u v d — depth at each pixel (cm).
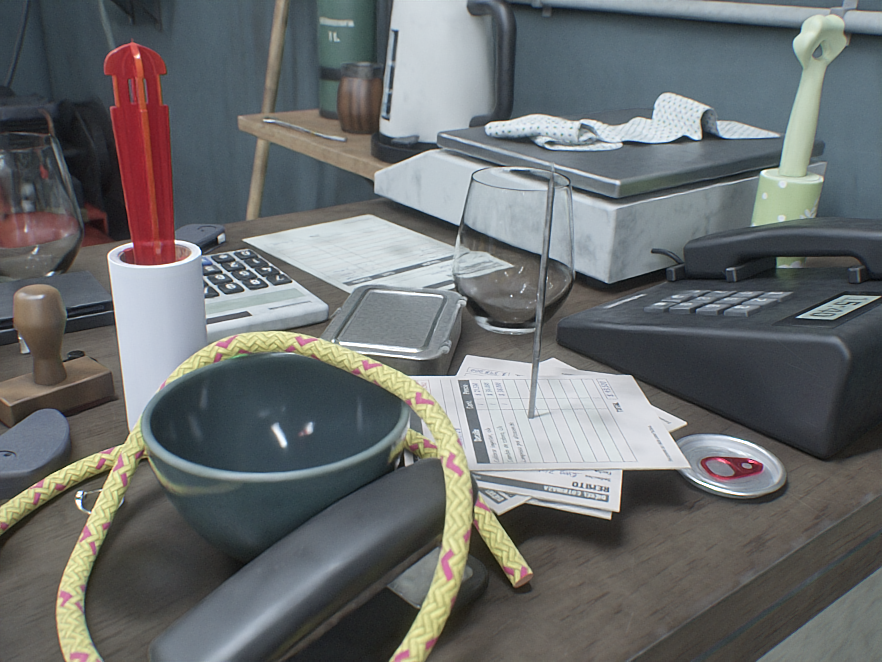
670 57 102.6
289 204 184.4
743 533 42.2
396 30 108.3
